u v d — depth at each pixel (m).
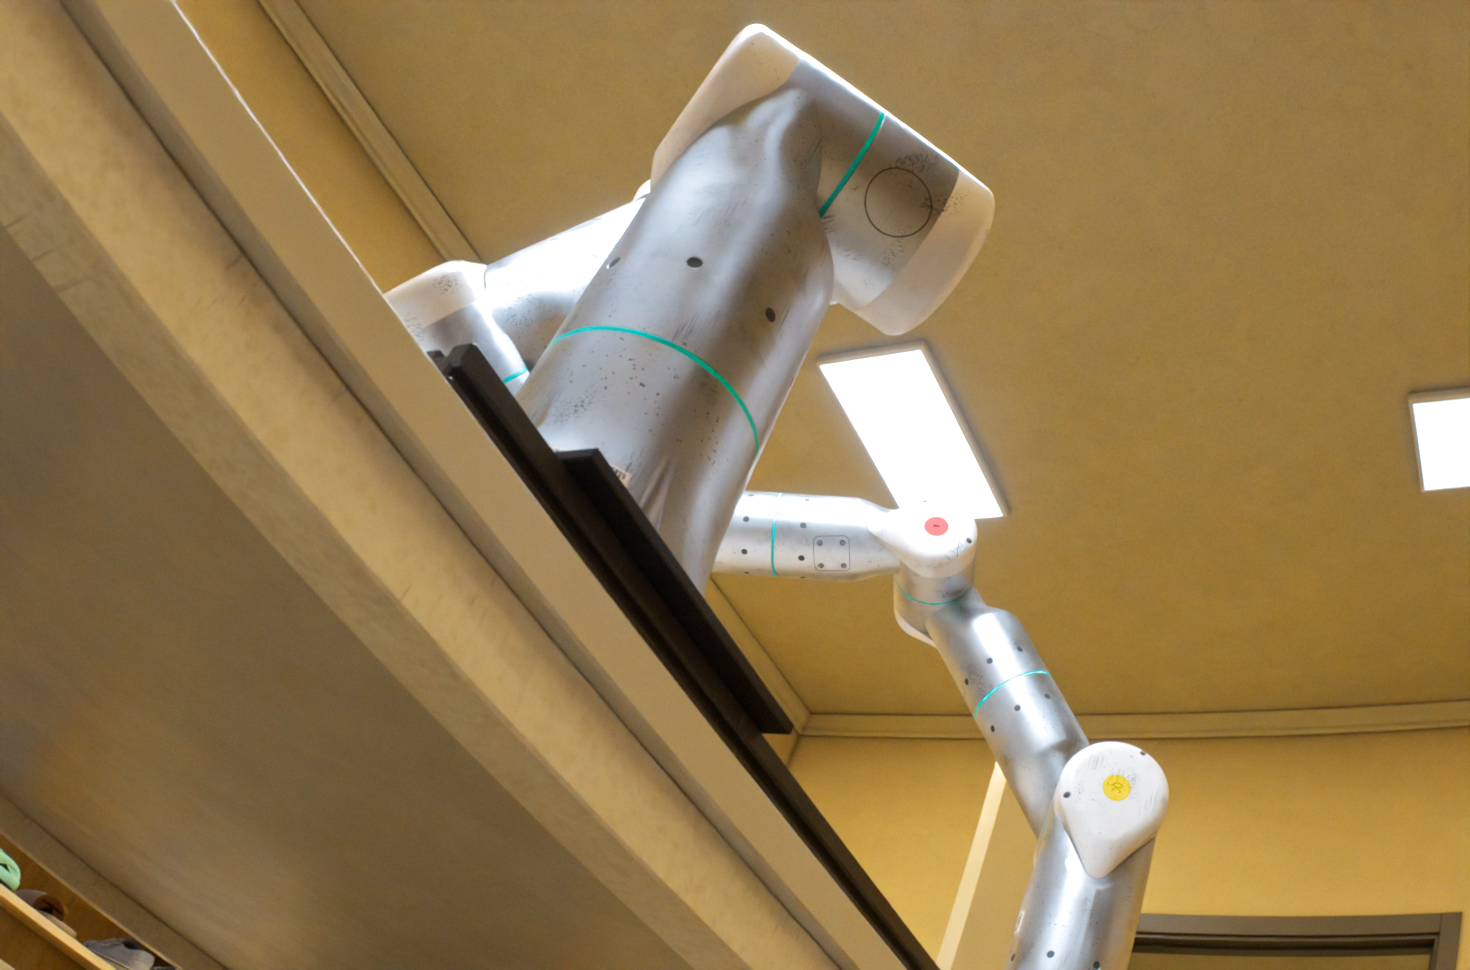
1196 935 3.345
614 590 0.509
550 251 0.966
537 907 0.739
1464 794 3.142
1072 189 2.643
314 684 0.600
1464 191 2.212
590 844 0.504
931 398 3.243
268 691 0.635
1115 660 3.811
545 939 0.790
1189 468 3.108
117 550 0.579
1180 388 2.930
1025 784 1.349
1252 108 2.313
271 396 0.368
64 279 0.337
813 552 1.515
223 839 0.955
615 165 3.086
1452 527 2.869
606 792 0.485
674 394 0.586
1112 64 2.377
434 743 0.595
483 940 0.856
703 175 0.686
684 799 0.526
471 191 3.334
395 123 3.241
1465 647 3.153
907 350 3.154
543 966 0.849
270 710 0.657
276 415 0.369
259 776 0.765
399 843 0.749
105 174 0.320
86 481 0.534
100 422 0.484
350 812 0.741
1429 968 2.875
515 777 0.479
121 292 0.330
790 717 4.680
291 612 0.545
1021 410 3.192
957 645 1.464
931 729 4.421
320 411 0.383
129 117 0.327
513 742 0.453
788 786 0.599
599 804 0.481
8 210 0.322
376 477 0.401
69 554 0.613
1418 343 2.535
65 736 0.939
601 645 0.473
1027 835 2.943
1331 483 2.945
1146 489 3.224
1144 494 3.240
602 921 0.712
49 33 0.303
